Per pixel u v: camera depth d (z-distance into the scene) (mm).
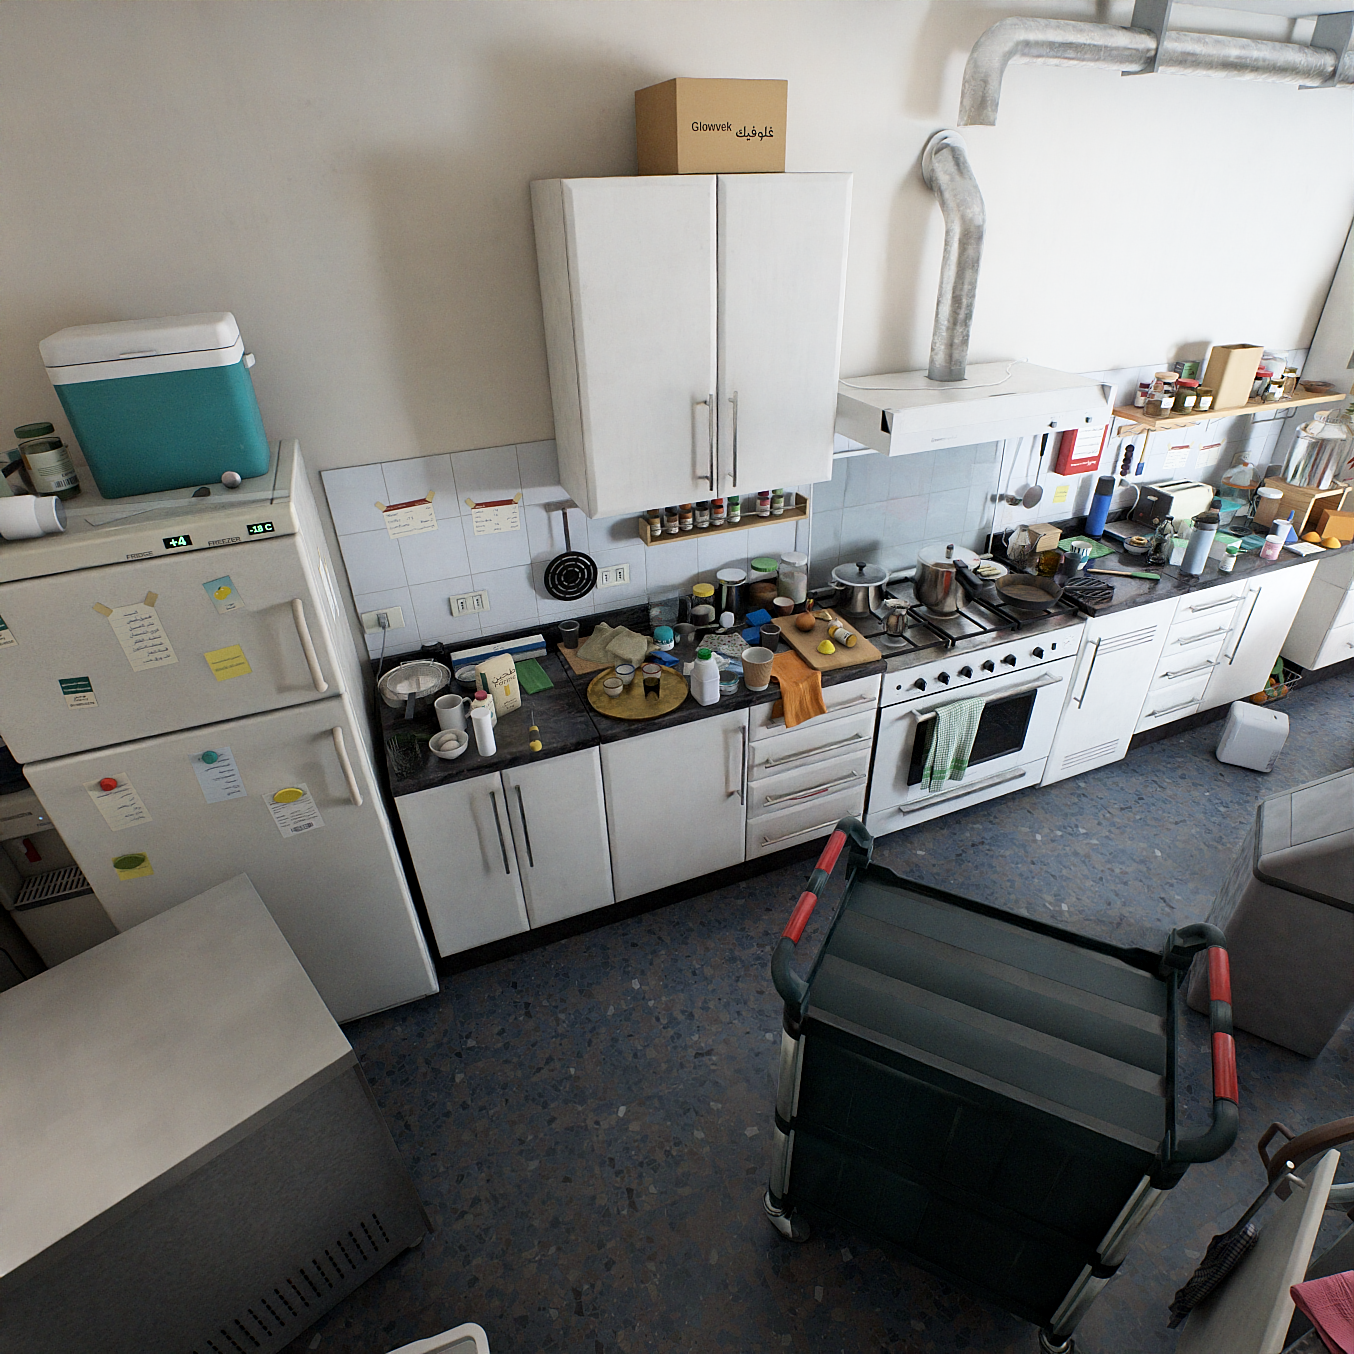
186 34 1690
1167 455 3522
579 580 2688
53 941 2253
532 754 2251
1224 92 2728
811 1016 1485
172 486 1761
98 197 1771
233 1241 1466
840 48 2205
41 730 1647
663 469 2263
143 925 1735
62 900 2189
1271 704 3881
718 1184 2081
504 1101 2291
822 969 1609
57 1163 1293
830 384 2328
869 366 2748
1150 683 3314
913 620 2952
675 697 2458
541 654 2698
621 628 2780
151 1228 1323
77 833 1787
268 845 1993
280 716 1838
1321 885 2054
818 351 2261
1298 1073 2273
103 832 1810
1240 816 3211
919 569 2914
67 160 1718
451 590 2571
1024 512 3361
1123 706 3306
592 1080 2341
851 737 2752
